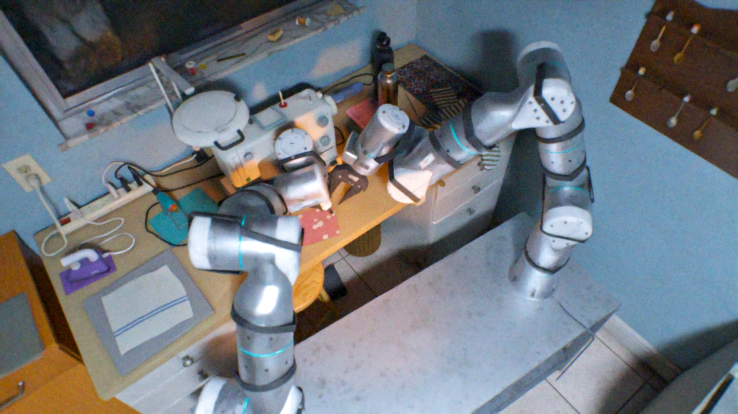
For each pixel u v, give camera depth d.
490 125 1.017
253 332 0.830
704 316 1.621
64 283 1.421
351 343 1.448
